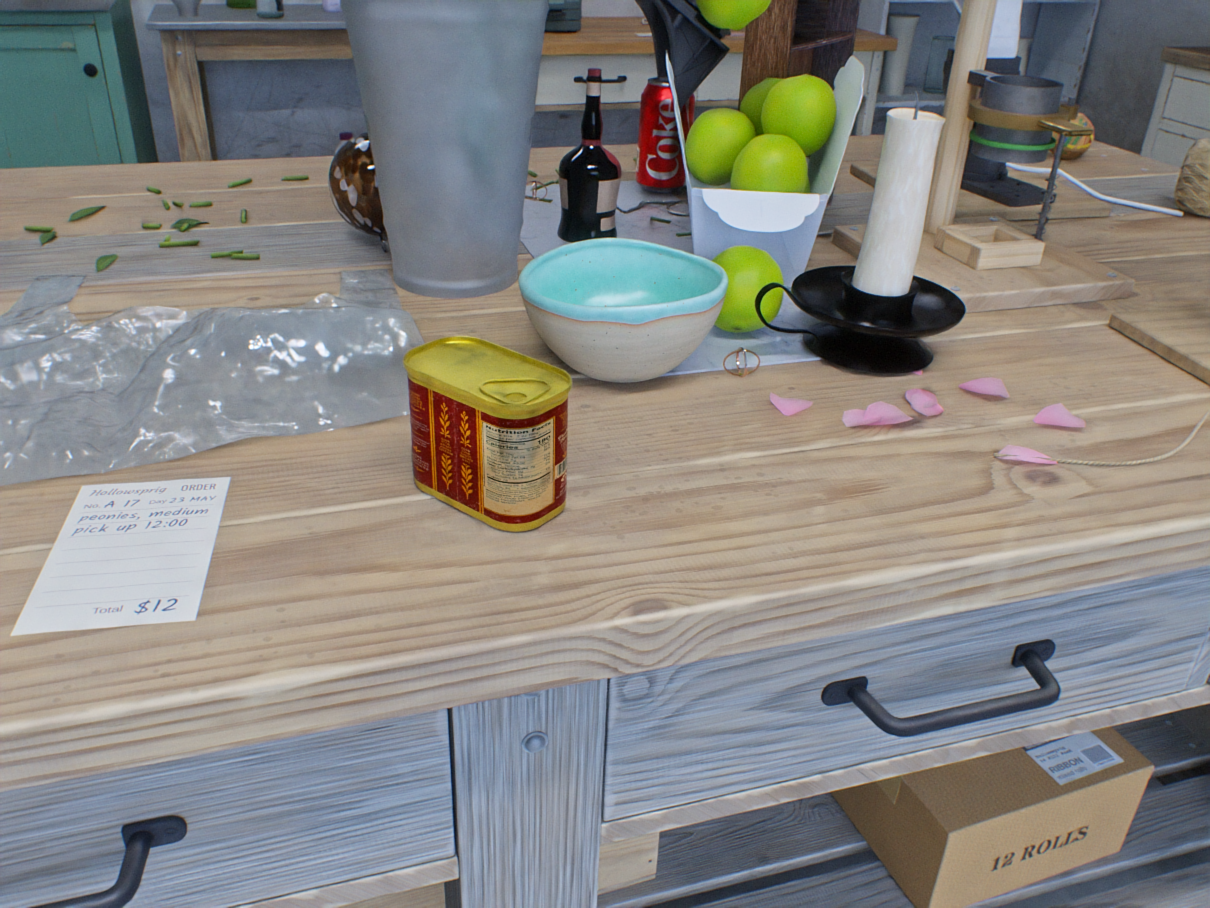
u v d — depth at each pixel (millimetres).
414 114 817
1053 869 1257
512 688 525
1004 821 1158
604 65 3205
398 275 924
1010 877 1227
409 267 906
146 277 930
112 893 502
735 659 611
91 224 1057
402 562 564
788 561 576
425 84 801
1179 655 747
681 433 704
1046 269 975
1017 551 593
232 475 637
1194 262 1066
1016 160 926
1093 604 688
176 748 481
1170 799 1377
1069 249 1090
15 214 1078
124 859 521
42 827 520
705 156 952
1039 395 775
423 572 556
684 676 605
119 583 538
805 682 640
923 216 770
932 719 626
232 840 562
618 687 593
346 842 588
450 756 600
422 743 569
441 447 596
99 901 499
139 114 3104
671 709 615
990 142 926
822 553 584
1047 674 664
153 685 474
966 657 675
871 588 569
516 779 600
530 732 586
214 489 621
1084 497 647
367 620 520
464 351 615
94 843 535
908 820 1199
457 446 587
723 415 729
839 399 758
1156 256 1082
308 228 1069
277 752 542
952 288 916
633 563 570
